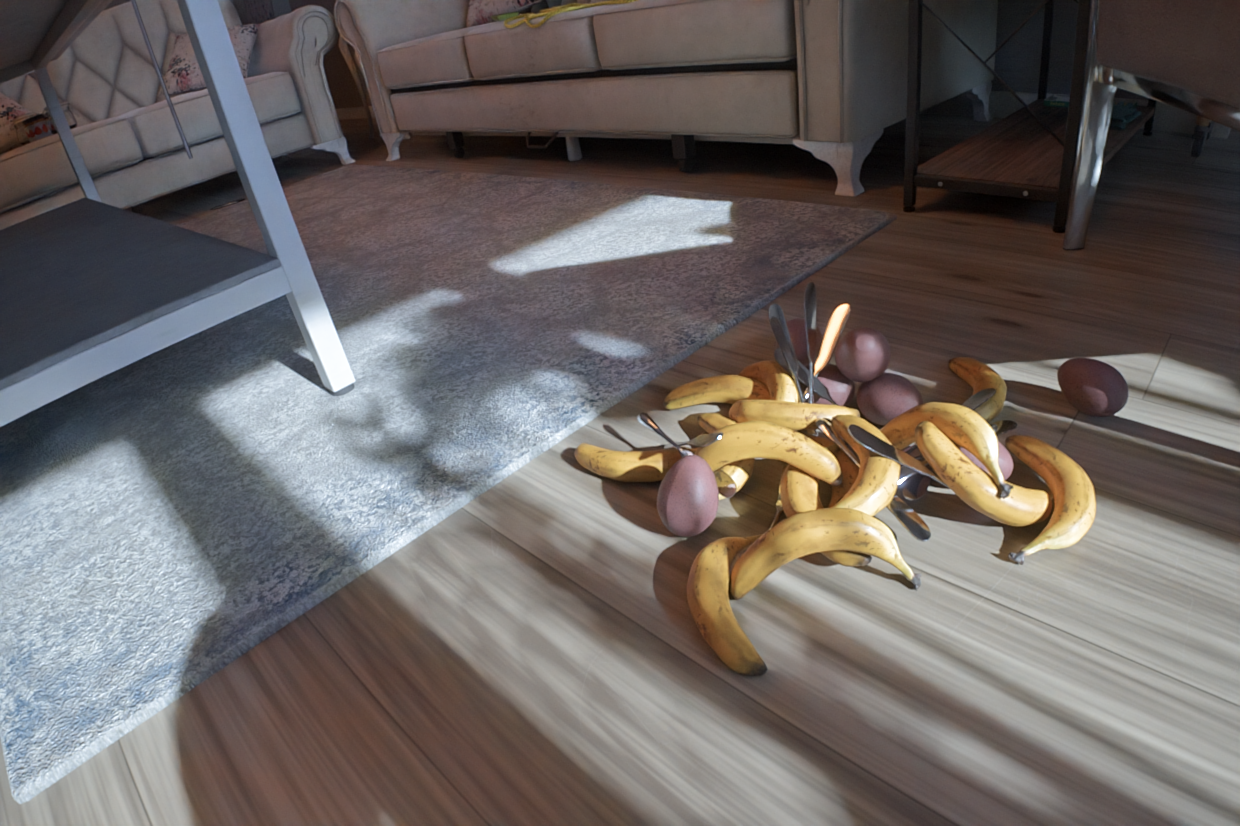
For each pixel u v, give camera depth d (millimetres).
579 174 2041
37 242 1473
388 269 1501
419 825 458
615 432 836
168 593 687
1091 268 1027
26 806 491
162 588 695
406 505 757
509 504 748
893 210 1369
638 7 1619
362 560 691
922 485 662
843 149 1448
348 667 587
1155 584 525
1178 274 972
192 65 2718
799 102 1461
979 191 1228
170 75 2710
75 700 575
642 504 714
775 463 739
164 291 853
